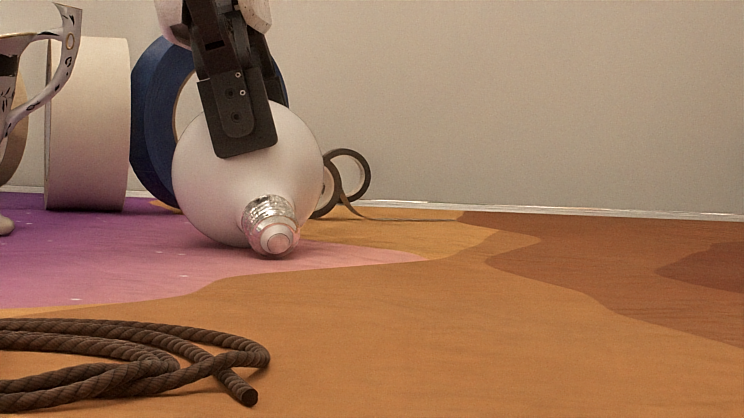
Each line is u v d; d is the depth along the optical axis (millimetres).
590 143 1305
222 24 755
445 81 1313
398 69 1316
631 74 1299
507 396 421
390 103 1318
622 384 446
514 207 1288
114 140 1012
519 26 1305
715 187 1298
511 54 1307
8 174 1249
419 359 478
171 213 1066
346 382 433
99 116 1008
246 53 770
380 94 1319
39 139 1347
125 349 452
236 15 783
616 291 684
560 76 1304
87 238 852
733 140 1295
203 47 761
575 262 813
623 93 1300
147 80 1031
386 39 1315
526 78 1307
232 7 786
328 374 445
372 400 408
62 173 1014
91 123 1007
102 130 1009
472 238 945
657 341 535
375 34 1316
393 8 1313
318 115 1324
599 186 1307
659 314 609
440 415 391
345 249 841
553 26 1302
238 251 808
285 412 388
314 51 1321
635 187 1304
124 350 452
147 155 1033
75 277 664
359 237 922
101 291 619
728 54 1291
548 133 1308
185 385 420
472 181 1316
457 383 438
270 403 399
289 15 1321
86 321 506
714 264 830
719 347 526
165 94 1039
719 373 472
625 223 1128
